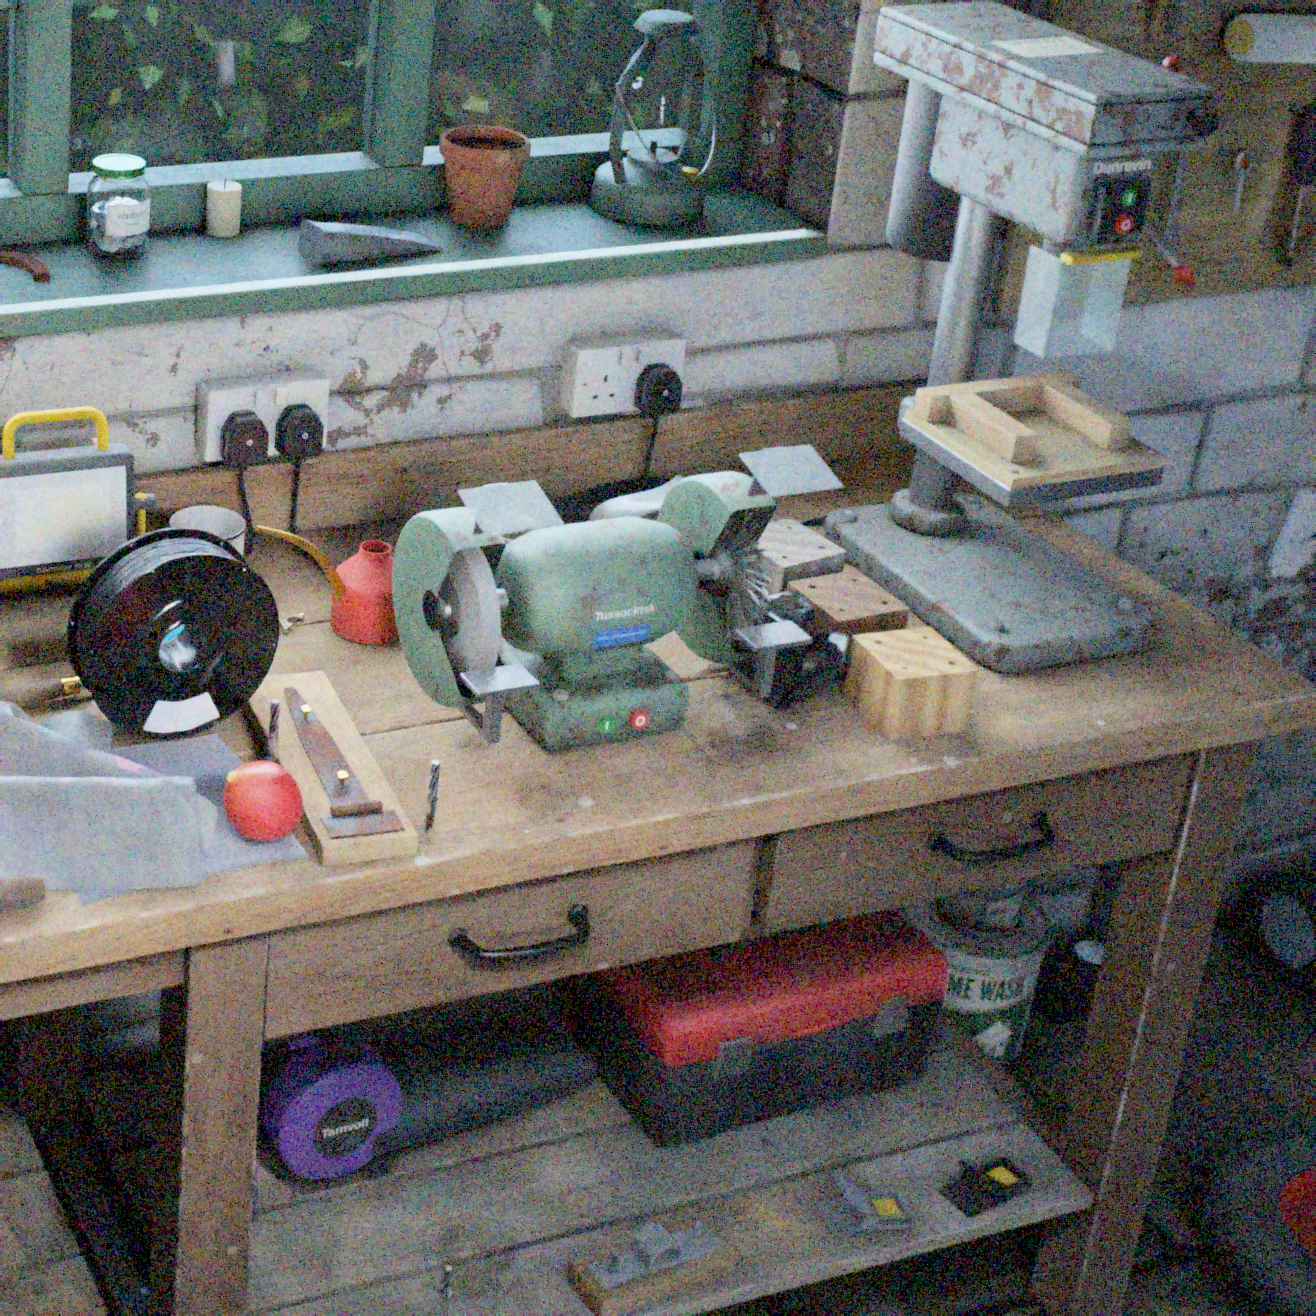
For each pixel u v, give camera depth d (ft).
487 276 8.922
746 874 7.724
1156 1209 9.974
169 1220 7.471
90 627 7.408
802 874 7.816
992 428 8.242
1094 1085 8.976
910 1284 9.507
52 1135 9.181
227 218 9.076
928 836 7.962
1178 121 7.757
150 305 8.462
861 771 7.604
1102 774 8.154
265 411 8.693
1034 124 7.897
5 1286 8.364
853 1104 9.445
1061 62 7.980
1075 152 7.722
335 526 9.061
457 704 7.460
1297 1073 10.829
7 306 8.339
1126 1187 9.041
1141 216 7.920
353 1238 8.650
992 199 8.256
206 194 9.152
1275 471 10.898
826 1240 8.743
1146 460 8.241
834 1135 9.272
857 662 7.939
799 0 9.465
